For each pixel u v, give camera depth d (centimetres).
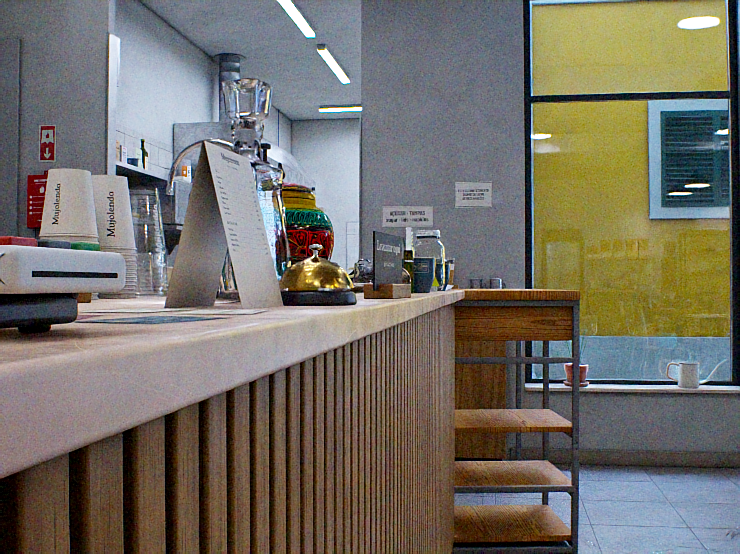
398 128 472.3
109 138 413.1
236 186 74.2
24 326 33.4
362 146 475.7
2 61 421.3
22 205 420.5
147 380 29.1
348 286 81.4
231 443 49.5
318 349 56.7
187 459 42.0
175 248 679.9
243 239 72.6
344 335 66.3
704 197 694.8
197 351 33.9
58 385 23.1
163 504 38.9
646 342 704.4
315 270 80.1
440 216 467.7
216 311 60.5
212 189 73.5
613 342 709.0
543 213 721.7
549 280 720.2
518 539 301.8
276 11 634.2
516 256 460.3
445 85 468.0
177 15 641.8
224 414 47.7
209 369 35.3
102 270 33.2
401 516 134.5
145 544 36.8
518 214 460.4
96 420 25.3
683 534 321.3
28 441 21.5
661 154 701.2
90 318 49.2
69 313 36.0
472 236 464.6
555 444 455.6
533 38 724.7
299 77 839.6
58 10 418.5
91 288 32.5
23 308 32.8
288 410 63.0
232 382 38.4
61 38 417.9
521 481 308.1
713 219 697.5
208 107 757.9
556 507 363.8
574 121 718.0
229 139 666.8
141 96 614.3
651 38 707.6
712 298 696.9
